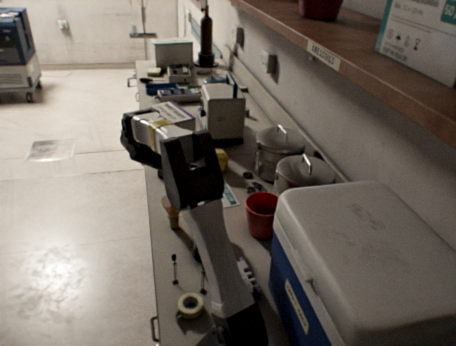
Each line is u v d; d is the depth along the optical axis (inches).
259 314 25.19
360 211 27.61
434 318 19.92
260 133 49.89
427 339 20.12
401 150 34.52
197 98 71.94
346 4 41.24
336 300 21.12
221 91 55.68
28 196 101.55
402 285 21.72
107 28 187.24
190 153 26.37
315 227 25.82
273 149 46.67
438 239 25.33
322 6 32.83
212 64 93.03
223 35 98.95
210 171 25.63
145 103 70.52
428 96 17.41
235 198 45.88
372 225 26.28
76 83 178.34
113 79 185.63
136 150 32.56
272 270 32.30
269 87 67.80
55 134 132.98
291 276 27.68
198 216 24.57
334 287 21.52
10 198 100.44
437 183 30.59
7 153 120.32
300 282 25.83
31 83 151.44
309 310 24.93
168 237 39.49
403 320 19.68
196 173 25.24
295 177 40.86
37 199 100.61
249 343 26.18
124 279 78.70
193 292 33.53
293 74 56.89
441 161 29.97
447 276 22.48
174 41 87.15
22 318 69.76
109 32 188.44
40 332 67.50
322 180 40.64
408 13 21.24
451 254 24.13
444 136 15.50
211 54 92.31
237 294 24.84
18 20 142.23
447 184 29.58
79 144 127.56
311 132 52.58
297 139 48.71
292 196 28.84
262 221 37.91
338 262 23.07
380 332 19.12
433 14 19.39
